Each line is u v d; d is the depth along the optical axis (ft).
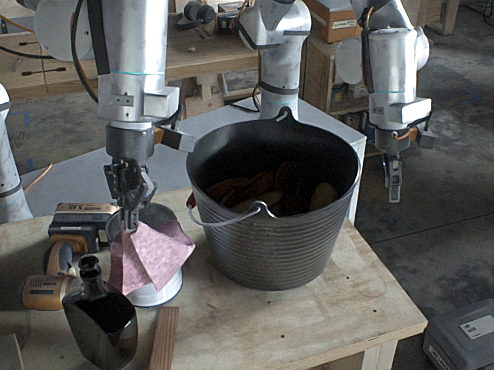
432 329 6.706
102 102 2.707
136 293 3.389
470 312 6.814
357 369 3.723
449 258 8.414
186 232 4.054
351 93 9.633
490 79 13.517
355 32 8.755
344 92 9.795
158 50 2.664
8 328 3.328
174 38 8.185
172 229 3.270
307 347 3.246
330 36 8.637
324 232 3.295
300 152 3.976
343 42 4.044
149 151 2.835
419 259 8.387
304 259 3.382
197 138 6.132
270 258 3.307
